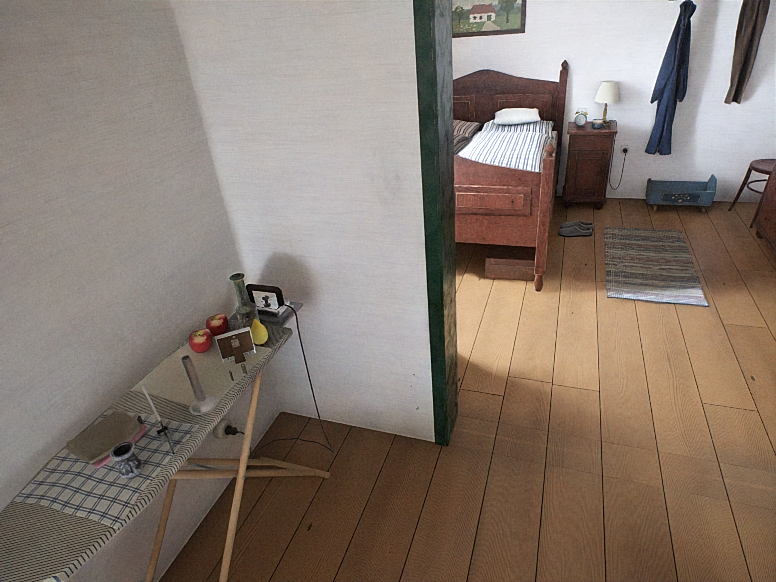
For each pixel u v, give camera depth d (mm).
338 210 1893
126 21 1518
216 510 2135
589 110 4569
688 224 4212
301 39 1612
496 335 3065
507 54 4559
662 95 4235
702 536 1859
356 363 2274
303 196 1913
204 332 1676
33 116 1283
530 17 4355
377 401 2355
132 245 1620
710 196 4264
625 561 1802
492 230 3363
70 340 1443
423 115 1590
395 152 1700
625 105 4454
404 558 1881
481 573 1808
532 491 2087
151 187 1671
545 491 2082
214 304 2039
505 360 2848
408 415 2334
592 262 3773
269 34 1638
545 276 3648
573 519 1961
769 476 2055
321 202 1900
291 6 1570
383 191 1790
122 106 1533
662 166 4603
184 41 1739
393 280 1972
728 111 4225
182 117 1773
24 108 1260
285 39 1629
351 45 1569
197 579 1877
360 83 1621
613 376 2657
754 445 2196
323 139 1764
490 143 3722
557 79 4527
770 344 2778
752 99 4130
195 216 1884
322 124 1737
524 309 3291
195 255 1905
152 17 1608
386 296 2024
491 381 2703
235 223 2089
